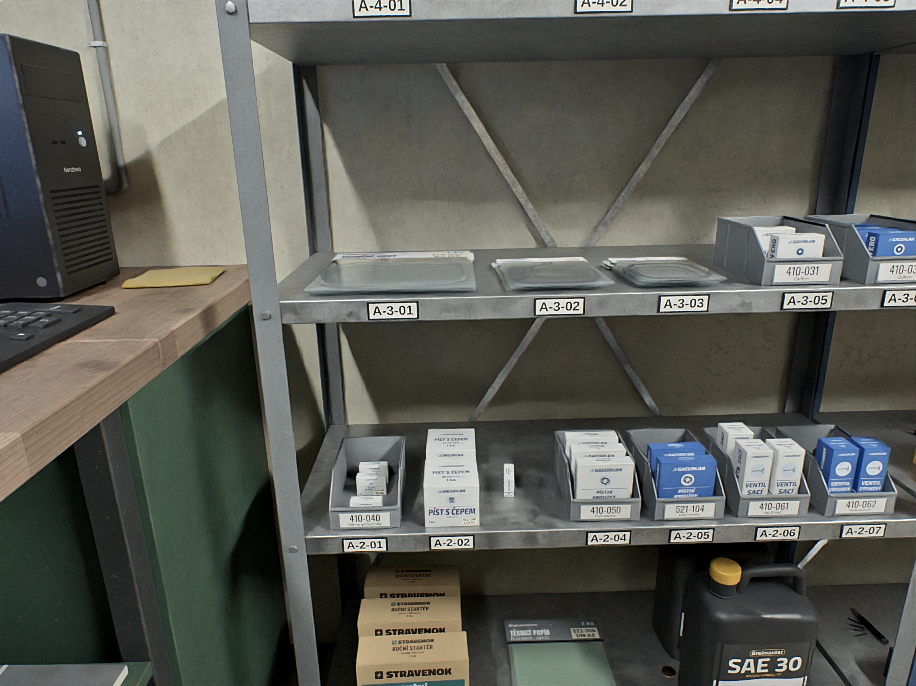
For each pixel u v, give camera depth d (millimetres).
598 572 1436
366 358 1267
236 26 708
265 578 1288
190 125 1126
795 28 818
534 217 1173
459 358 1271
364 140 1139
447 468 965
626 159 1158
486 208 1180
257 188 763
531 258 1002
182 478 901
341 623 1352
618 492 948
